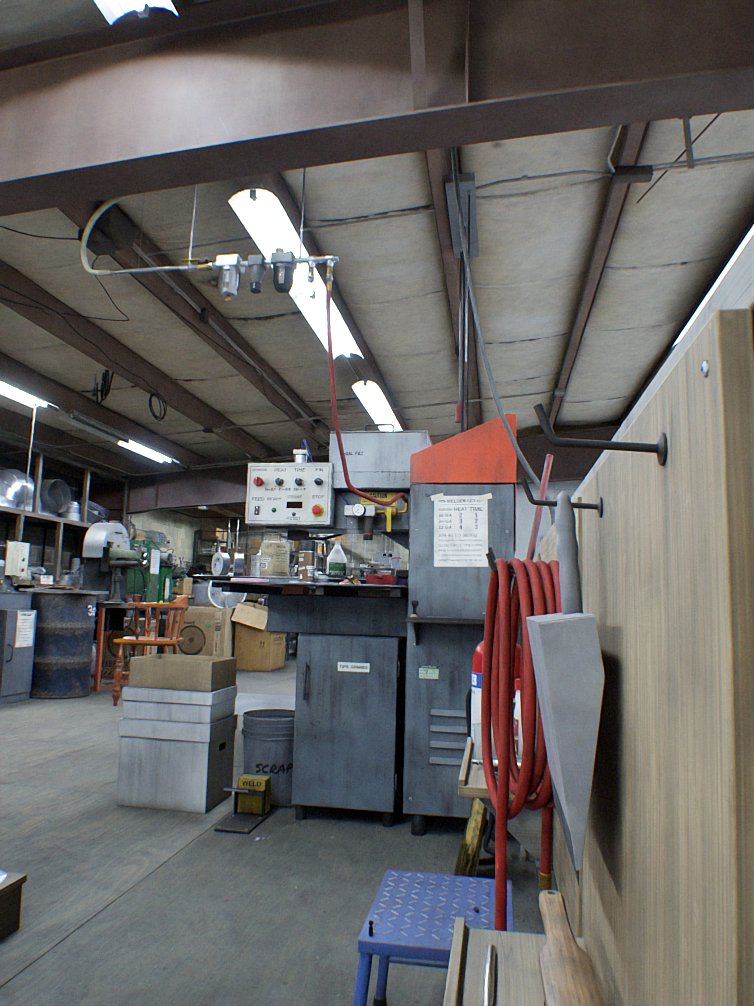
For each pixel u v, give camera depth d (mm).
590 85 2306
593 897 745
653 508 487
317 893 2129
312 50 2496
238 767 3714
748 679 321
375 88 2433
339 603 3071
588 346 6694
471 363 7098
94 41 2609
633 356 6905
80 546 10297
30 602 5857
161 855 2397
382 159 3678
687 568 398
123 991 1543
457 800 2682
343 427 8940
